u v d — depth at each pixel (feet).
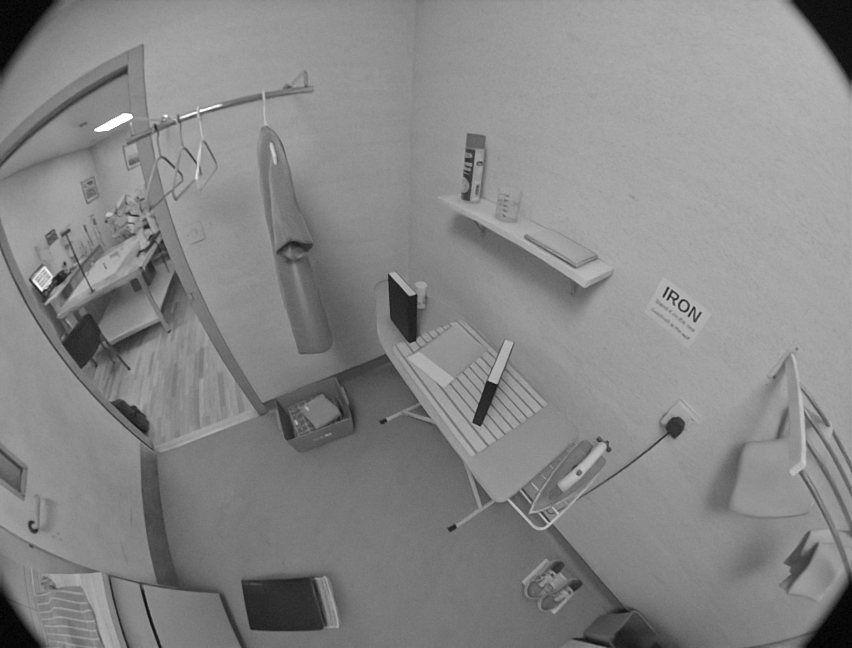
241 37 1.649
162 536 2.992
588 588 3.111
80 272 5.808
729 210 0.999
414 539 4.063
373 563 3.694
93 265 6.111
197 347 6.999
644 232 1.674
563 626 2.643
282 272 2.410
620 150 1.549
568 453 2.435
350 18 2.108
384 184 4.147
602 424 2.610
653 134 1.254
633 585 2.318
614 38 1.008
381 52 2.665
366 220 4.398
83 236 6.780
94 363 5.673
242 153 2.721
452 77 2.577
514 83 2.003
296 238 1.950
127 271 5.521
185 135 2.105
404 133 3.724
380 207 4.378
